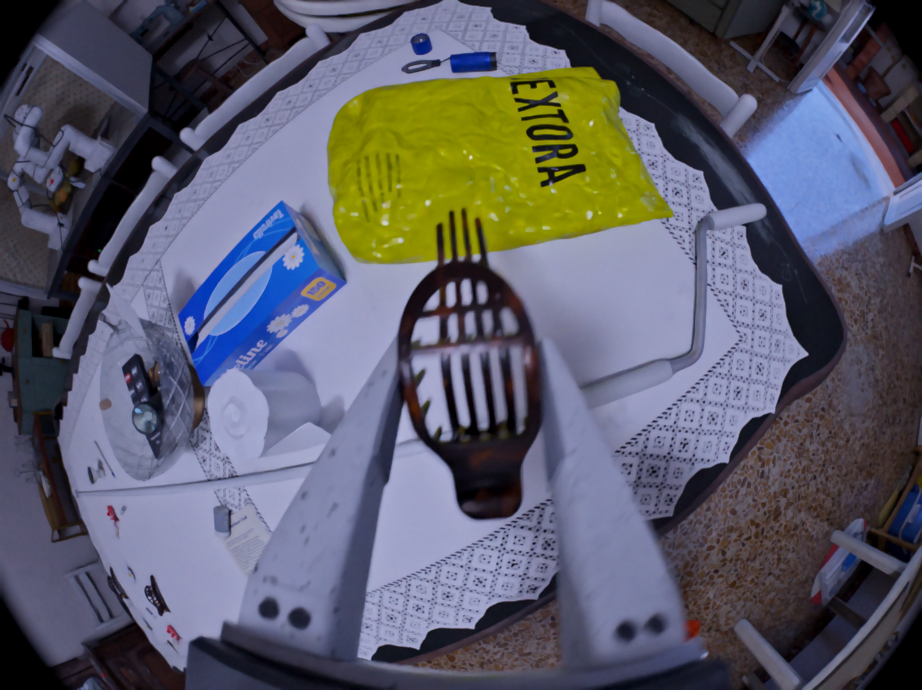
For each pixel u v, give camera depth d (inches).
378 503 3.20
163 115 55.63
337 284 15.84
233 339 14.04
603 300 14.68
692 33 46.11
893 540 19.42
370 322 16.04
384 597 14.78
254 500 16.22
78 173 29.49
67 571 25.02
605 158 13.62
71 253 27.83
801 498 36.60
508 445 4.23
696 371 13.78
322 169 17.31
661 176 14.69
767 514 37.78
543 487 14.35
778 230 13.51
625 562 2.13
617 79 15.50
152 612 17.40
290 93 18.56
